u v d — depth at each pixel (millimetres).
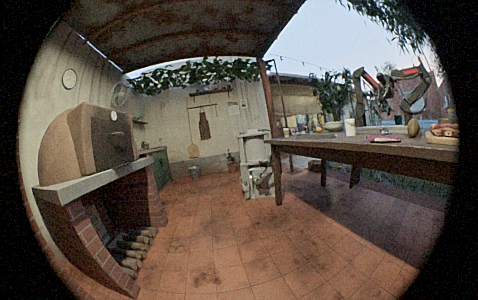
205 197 1835
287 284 401
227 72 2610
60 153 204
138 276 386
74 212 173
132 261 444
